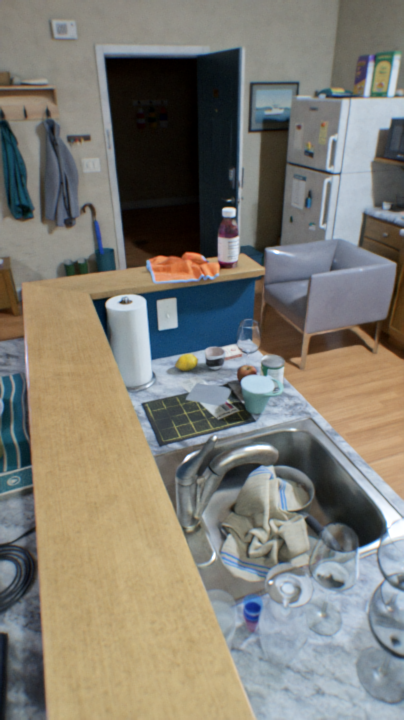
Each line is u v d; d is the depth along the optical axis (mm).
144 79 7099
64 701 478
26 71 3662
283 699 742
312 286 2992
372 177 3679
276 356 1480
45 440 838
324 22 4251
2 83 3506
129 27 3756
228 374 1593
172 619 551
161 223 7087
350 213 3771
